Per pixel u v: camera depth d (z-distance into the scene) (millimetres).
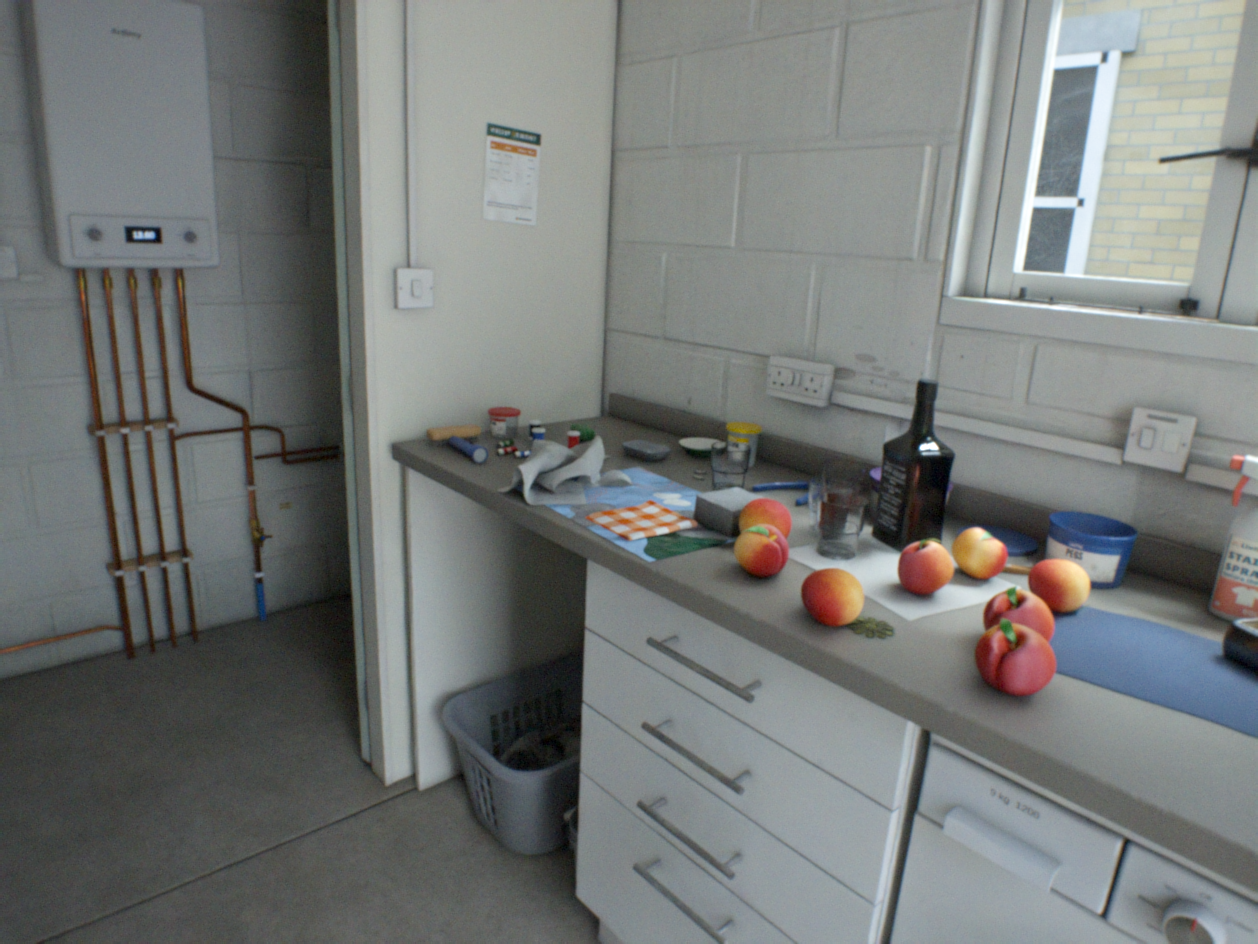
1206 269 1180
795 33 1590
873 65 1472
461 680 2026
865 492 1590
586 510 1393
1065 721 821
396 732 2017
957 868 918
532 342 2015
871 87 1482
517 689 2072
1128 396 1235
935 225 1432
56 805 1873
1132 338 1218
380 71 1608
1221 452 1155
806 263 1653
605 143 2018
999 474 1411
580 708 2215
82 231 2017
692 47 1796
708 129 1792
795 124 1620
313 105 2593
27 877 1656
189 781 1996
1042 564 1092
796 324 1692
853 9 1485
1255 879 640
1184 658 965
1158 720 828
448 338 1857
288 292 2686
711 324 1870
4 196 2115
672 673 1217
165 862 1732
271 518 2826
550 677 2140
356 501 1898
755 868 1142
